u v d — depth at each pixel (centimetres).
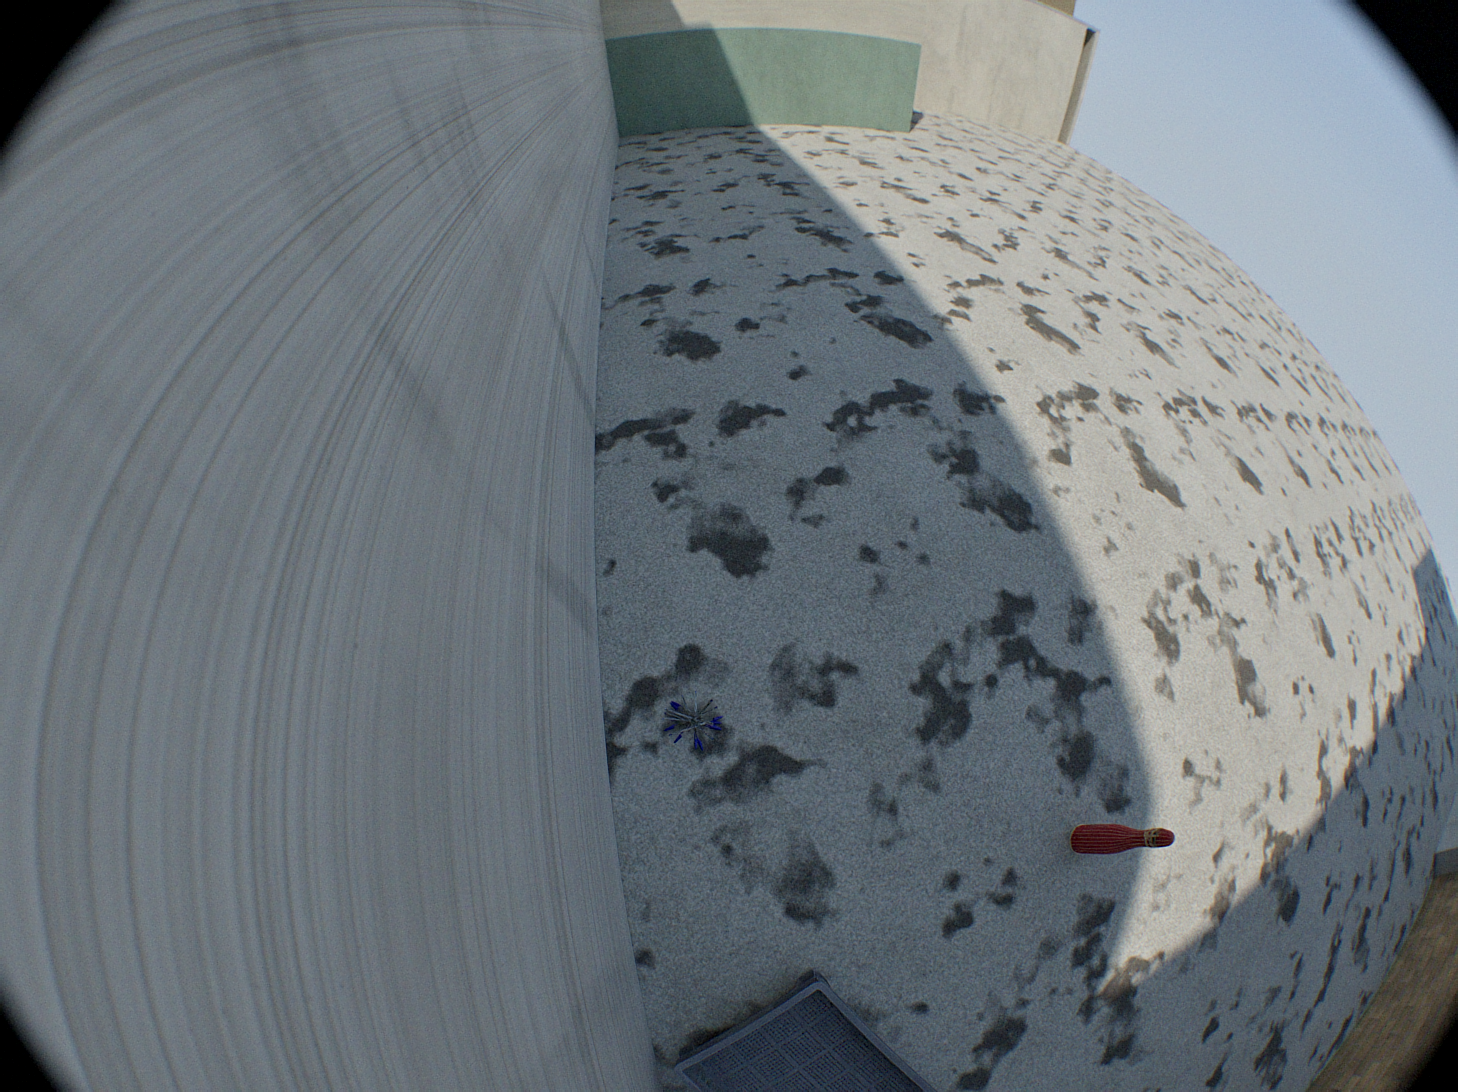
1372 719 84.2
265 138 14.7
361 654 34.1
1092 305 204.2
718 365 170.2
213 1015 7.5
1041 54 371.7
